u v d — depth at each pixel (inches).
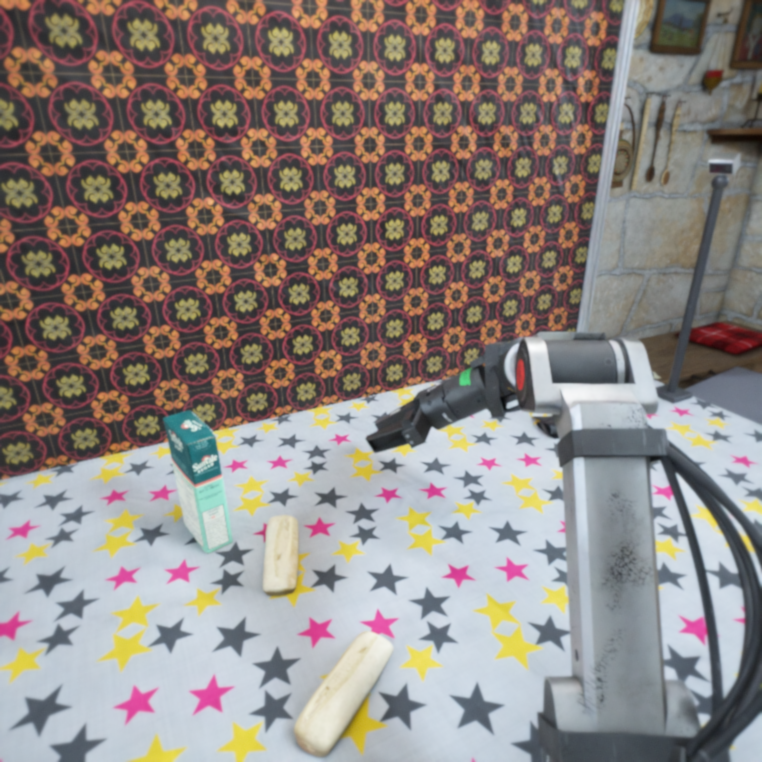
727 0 83.30
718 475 35.81
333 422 43.01
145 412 39.04
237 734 20.85
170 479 36.24
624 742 13.41
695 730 13.75
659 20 78.60
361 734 20.79
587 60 44.51
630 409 15.22
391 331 45.72
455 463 37.52
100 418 37.80
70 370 35.82
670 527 31.25
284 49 34.48
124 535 31.26
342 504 33.58
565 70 43.95
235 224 37.05
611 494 14.74
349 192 39.74
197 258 36.77
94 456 38.58
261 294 39.63
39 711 21.79
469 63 40.18
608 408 15.24
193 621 25.70
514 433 41.09
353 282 42.52
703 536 30.53
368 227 41.40
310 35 34.84
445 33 38.60
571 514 15.32
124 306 35.85
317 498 34.16
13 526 32.11
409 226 42.89
